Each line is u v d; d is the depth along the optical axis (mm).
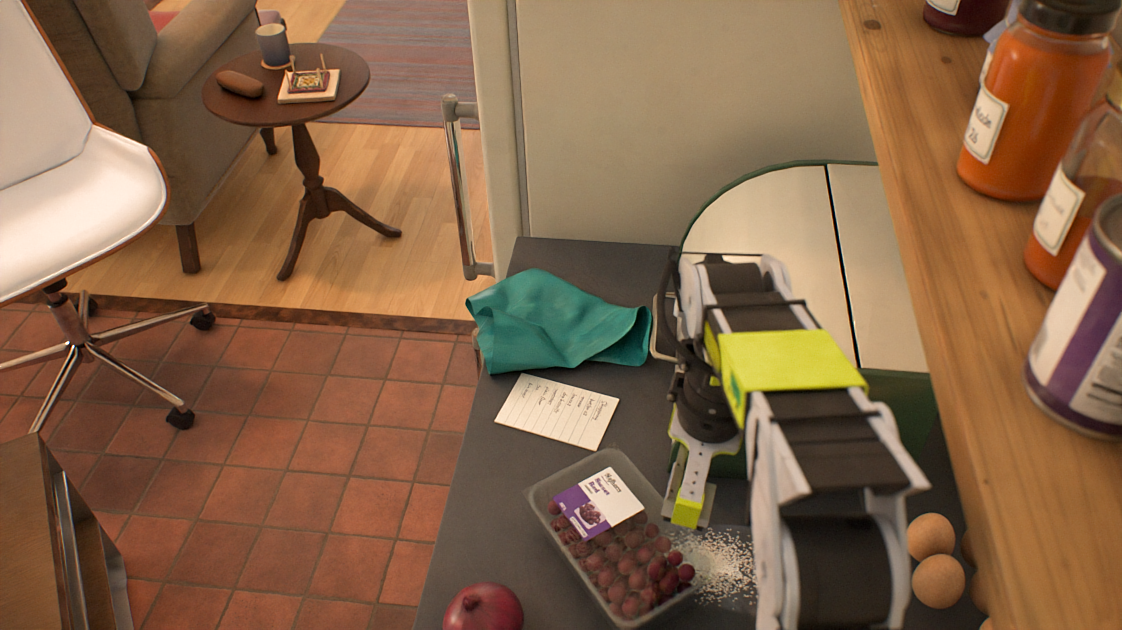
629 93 1163
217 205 2948
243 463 2150
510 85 1183
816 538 437
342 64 2474
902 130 693
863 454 425
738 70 1122
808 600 428
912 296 580
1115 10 530
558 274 1244
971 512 449
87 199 1998
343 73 2435
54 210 1976
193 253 2653
